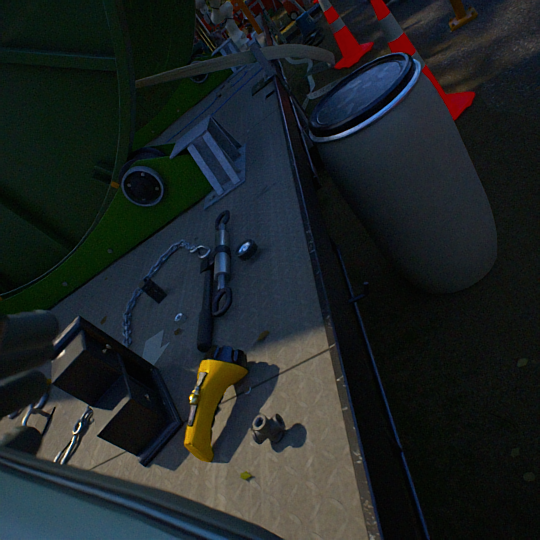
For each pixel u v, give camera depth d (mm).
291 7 9467
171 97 3414
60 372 786
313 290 835
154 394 881
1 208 1686
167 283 1314
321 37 6605
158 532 51
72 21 1362
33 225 1745
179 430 797
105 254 1785
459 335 1684
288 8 9475
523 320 1563
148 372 966
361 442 542
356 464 523
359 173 1469
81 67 1395
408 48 2636
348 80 1646
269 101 2066
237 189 1500
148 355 1071
